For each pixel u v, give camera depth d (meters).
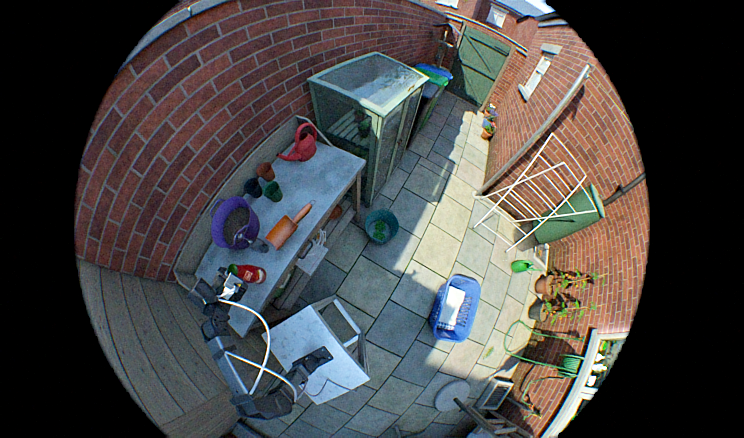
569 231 0.852
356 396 1.106
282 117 0.790
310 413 0.986
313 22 0.437
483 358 1.198
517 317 1.335
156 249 0.395
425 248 1.646
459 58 1.955
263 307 0.721
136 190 0.237
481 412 0.874
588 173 0.563
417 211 1.783
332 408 1.034
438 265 1.587
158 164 0.302
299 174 0.875
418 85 0.861
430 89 1.297
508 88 1.813
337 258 1.598
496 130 2.095
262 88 0.555
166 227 0.433
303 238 0.755
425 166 2.004
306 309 0.652
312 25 0.451
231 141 0.596
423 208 1.797
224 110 0.465
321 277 1.532
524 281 1.492
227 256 0.707
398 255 1.619
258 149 0.751
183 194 0.477
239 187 0.767
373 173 1.203
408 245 1.654
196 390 0.183
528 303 1.383
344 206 1.492
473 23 1.419
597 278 0.540
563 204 0.909
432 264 1.590
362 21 0.620
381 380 1.181
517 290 1.458
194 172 0.490
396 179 1.917
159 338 0.215
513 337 1.246
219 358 0.217
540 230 1.232
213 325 0.255
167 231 0.444
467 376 1.137
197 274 0.657
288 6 0.272
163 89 0.165
